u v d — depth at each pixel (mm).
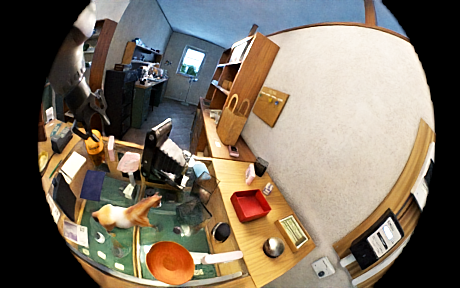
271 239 319
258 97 1027
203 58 3931
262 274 214
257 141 968
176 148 395
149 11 962
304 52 630
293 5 704
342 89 411
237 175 629
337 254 236
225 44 3343
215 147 824
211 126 1112
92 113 144
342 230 282
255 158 921
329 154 453
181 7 1270
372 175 248
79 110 97
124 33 781
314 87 565
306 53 614
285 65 797
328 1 359
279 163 723
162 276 116
